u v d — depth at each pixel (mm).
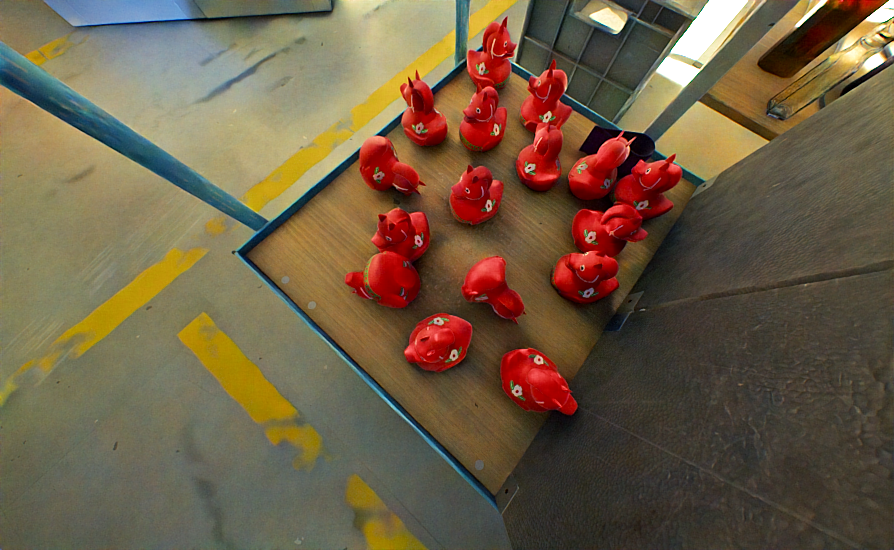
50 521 398
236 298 503
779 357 143
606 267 274
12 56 152
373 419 451
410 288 296
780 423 123
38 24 695
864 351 116
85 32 692
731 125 665
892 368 105
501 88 441
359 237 369
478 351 330
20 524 396
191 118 622
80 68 656
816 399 118
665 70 715
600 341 326
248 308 498
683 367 192
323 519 409
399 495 420
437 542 405
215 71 666
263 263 354
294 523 406
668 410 178
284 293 345
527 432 305
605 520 162
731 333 178
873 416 101
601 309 350
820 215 183
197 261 522
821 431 110
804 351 135
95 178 568
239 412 448
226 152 597
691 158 631
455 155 414
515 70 467
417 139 391
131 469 420
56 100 171
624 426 200
